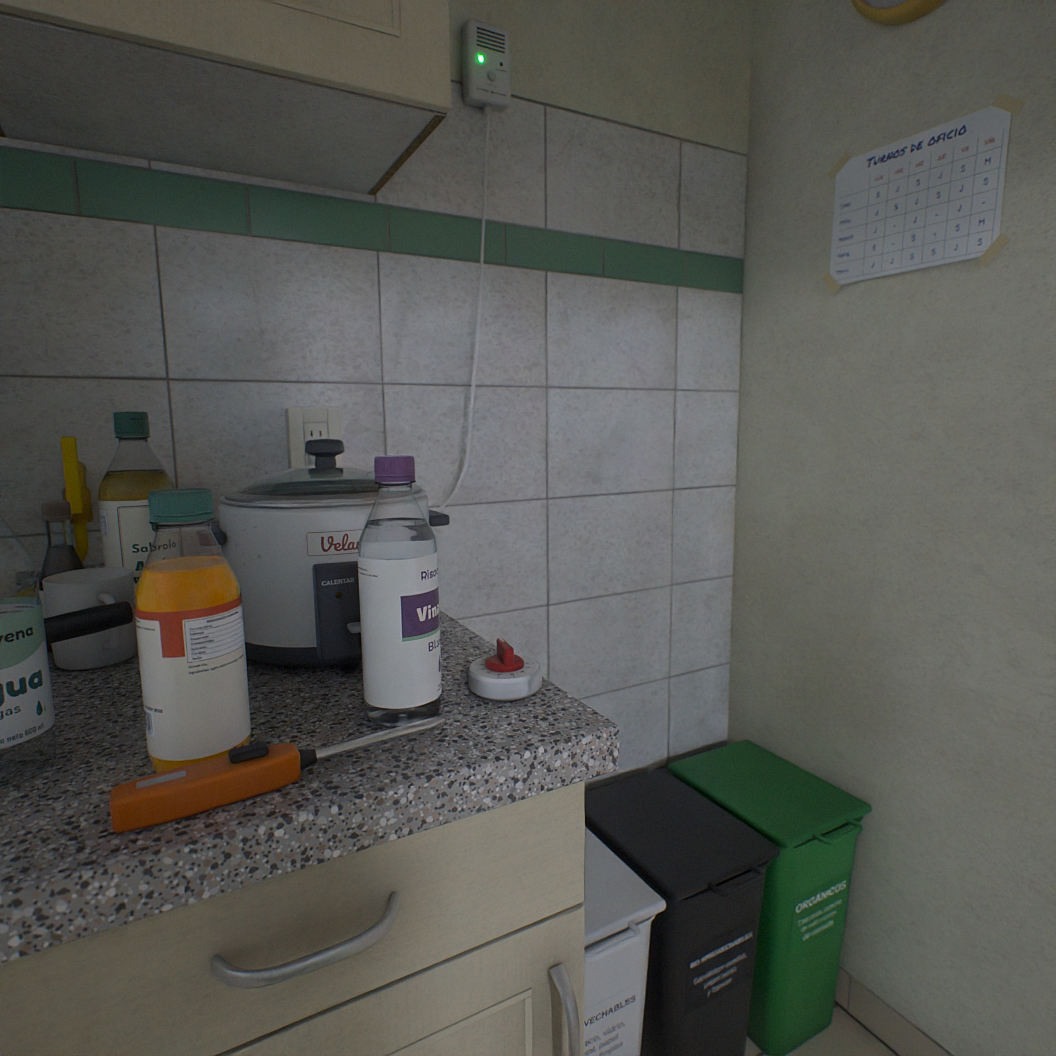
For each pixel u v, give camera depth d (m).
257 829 0.416
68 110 0.728
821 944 1.202
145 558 0.768
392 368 1.053
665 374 1.317
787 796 1.228
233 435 0.954
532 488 1.201
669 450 1.344
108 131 0.780
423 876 0.526
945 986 1.123
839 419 1.220
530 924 0.588
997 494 0.996
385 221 1.021
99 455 0.879
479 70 1.029
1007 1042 1.042
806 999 1.207
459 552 1.147
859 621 1.215
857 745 1.237
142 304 0.883
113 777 0.476
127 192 0.860
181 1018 0.449
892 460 1.136
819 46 1.197
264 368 0.963
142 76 0.660
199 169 0.896
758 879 1.013
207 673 0.466
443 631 0.808
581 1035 0.627
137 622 0.463
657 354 1.301
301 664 0.659
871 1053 1.210
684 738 1.460
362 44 0.684
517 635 1.222
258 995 0.473
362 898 0.503
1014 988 1.027
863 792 1.233
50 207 0.824
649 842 1.097
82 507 0.811
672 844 1.091
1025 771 0.990
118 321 0.872
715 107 1.304
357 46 0.682
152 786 0.419
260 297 0.950
